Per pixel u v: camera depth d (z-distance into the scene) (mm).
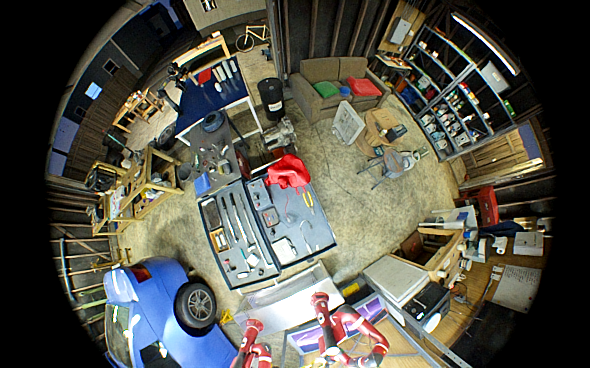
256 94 2171
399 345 528
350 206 1772
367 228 1713
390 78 2181
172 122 2067
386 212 1761
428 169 1939
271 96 1481
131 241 1476
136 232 1536
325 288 1047
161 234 1587
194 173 939
